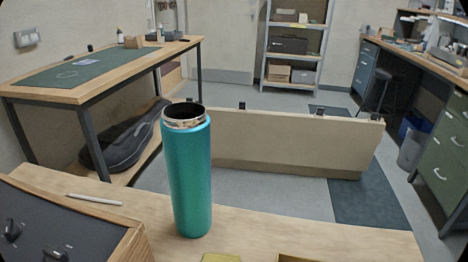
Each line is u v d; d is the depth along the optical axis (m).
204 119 0.312
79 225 0.300
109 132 1.553
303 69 3.276
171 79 3.650
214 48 3.314
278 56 2.952
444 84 2.037
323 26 2.664
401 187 1.619
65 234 0.285
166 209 0.468
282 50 2.965
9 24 0.912
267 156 1.624
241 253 0.389
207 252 0.381
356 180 1.683
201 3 3.031
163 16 5.878
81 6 1.370
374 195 1.544
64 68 1.094
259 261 0.377
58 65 1.150
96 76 0.972
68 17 1.288
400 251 0.385
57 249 0.252
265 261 0.377
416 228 1.288
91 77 0.959
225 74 3.480
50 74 1.006
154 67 1.360
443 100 2.043
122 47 1.564
